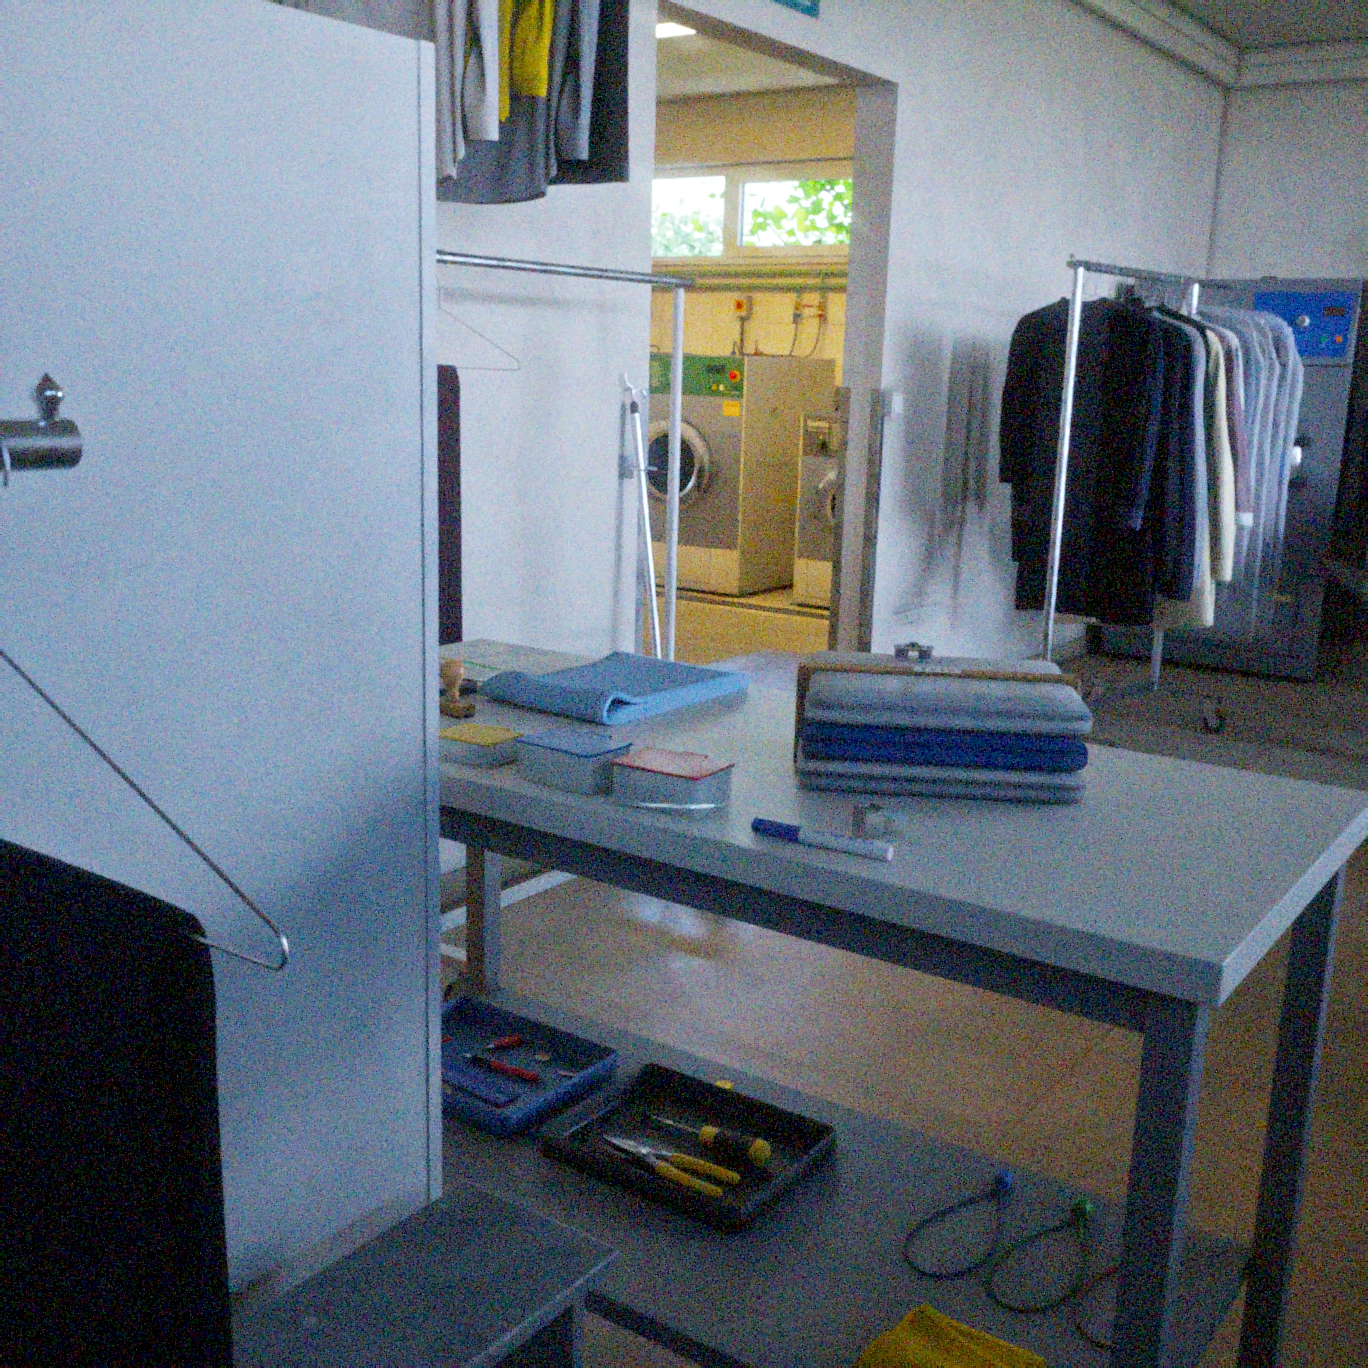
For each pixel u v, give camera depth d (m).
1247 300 6.214
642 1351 1.971
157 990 0.687
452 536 2.927
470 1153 1.873
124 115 1.095
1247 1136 2.574
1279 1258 1.677
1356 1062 2.864
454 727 1.640
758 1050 2.840
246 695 1.267
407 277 1.346
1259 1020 3.038
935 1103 2.656
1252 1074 2.802
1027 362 4.771
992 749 1.511
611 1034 2.213
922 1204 1.789
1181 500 4.797
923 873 1.300
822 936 1.357
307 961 1.371
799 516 7.874
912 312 5.038
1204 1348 1.572
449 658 2.141
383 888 1.438
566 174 2.938
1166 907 1.235
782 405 8.265
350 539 1.337
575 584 3.768
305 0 2.708
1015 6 5.333
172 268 1.147
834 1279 1.638
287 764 1.316
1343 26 6.754
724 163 9.160
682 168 9.394
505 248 3.379
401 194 1.326
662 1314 1.569
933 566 5.470
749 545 8.201
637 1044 2.183
